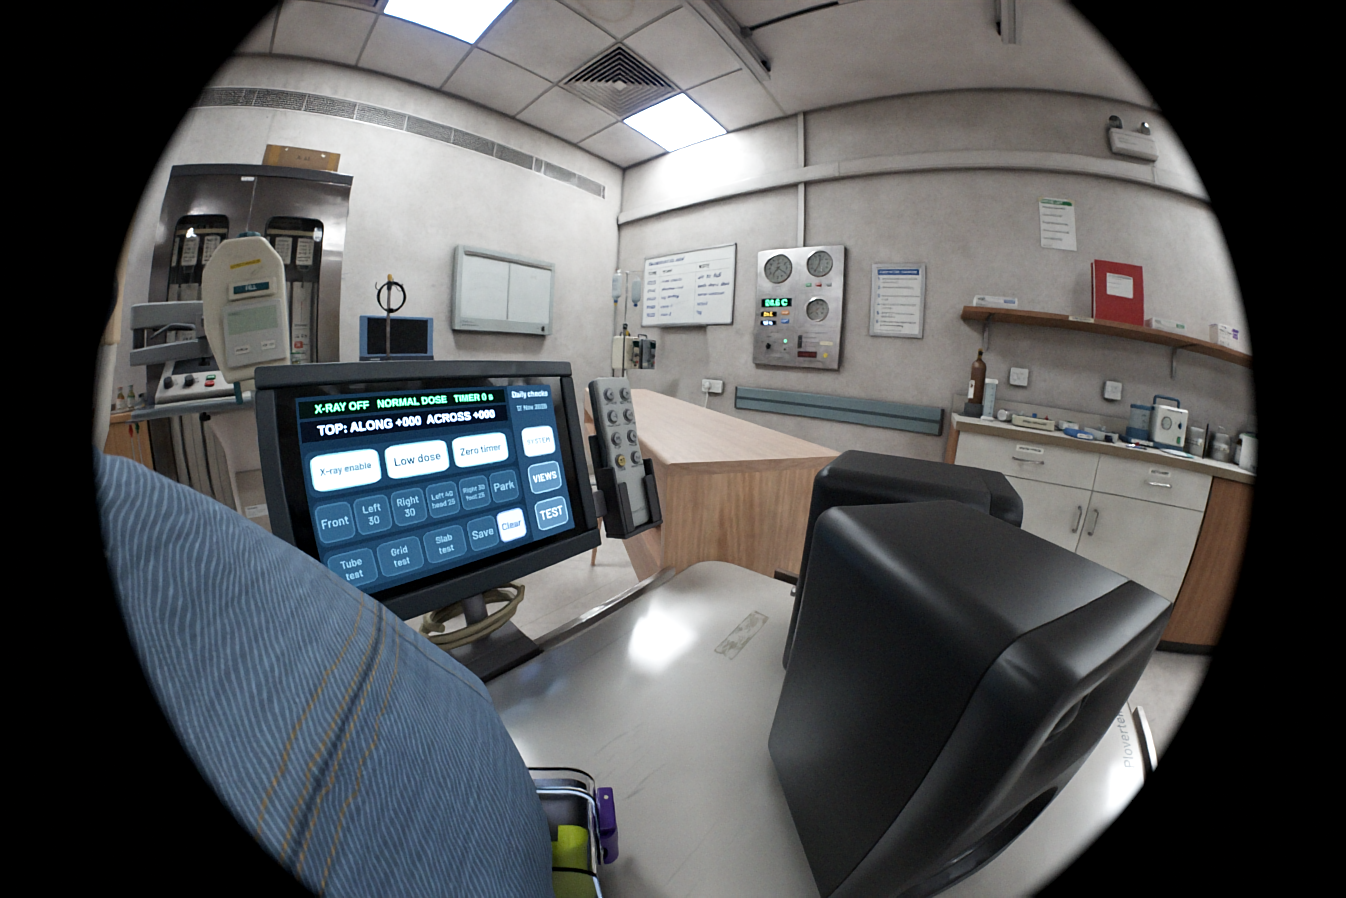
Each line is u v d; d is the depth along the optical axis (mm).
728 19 1343
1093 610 69
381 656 81
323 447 216
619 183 3174
